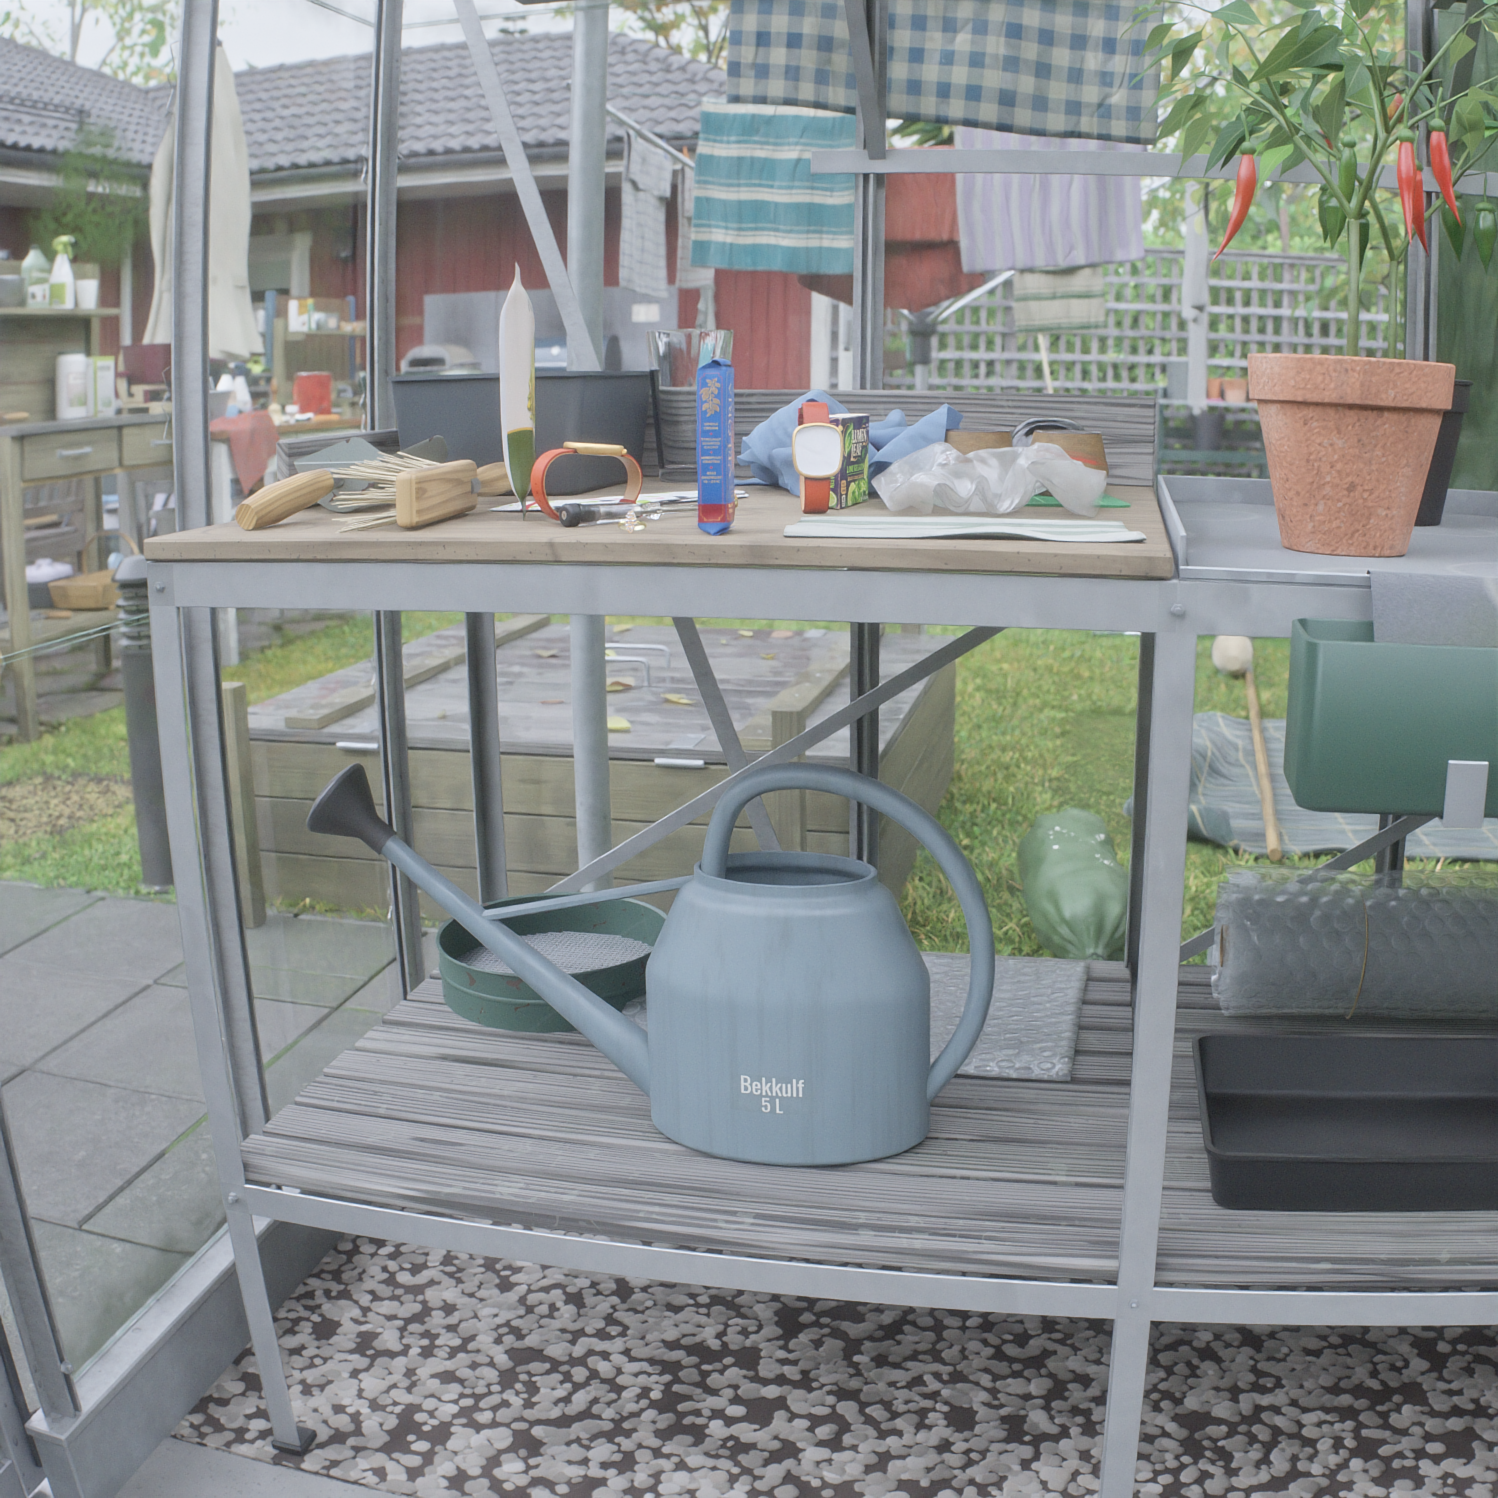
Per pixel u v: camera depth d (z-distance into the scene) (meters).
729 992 1.178
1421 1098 1.316
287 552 1.023
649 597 1.003
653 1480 1.226
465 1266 1.545
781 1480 1.236
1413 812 0.875
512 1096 1.311
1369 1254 1.071
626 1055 1.252
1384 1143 1.238
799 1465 1.258
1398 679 0.859
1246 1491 1.219
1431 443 1.068
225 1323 1.322
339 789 1.217
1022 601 0.975
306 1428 1.230
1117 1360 1.081
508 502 1.292
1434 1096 1.317
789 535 1.004
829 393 1.566
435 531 1.052
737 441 1.588
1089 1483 1.238
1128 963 1.655
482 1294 1.495
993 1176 1.202
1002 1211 1.144
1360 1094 1.323
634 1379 1.371
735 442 1.588
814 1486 1.230
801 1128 1.193
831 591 0.988
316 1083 1.303
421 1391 1.322
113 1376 1.133
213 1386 1.284
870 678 1.684
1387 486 1.056
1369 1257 1.067
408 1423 1.271
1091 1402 1.355
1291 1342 1.442
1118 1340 1.077
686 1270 1.107
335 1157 1.174
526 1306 1.480
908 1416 1.333
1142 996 1.019
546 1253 1.120
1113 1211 1.143
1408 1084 1.320
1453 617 0.920
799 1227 1.115
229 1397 1.271
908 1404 1.352
